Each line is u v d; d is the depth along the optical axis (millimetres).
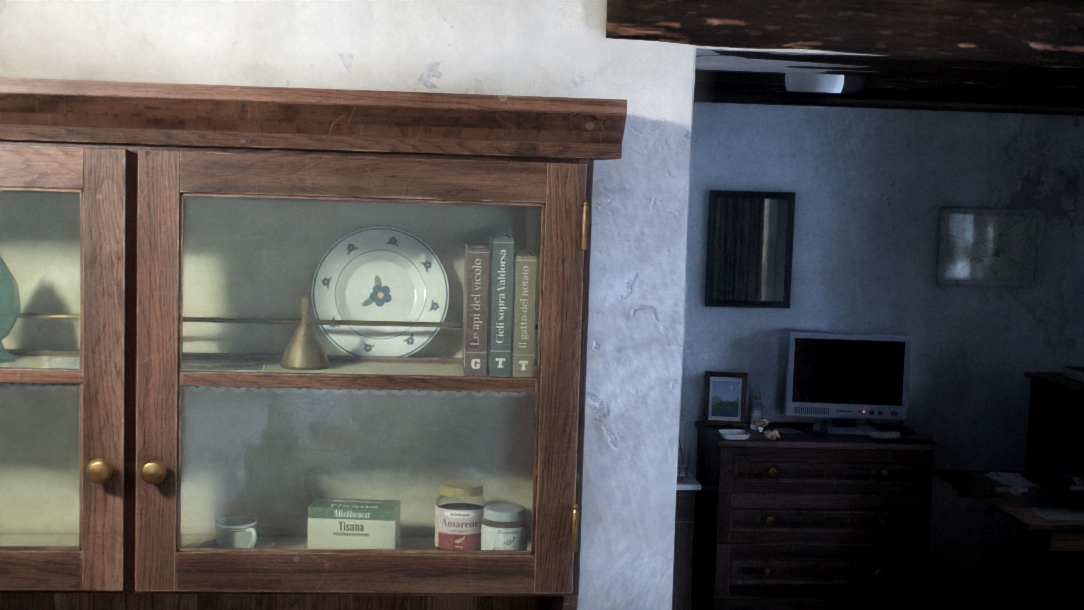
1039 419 5708
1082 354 6031
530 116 1999
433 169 2018
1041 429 5712
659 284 2355
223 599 2320
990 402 6016
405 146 2018
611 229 2341
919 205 5916
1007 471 5714
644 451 2379
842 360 5710
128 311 2020
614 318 2354
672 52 2324
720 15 2306
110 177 1982
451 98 1982
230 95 1956
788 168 5856
